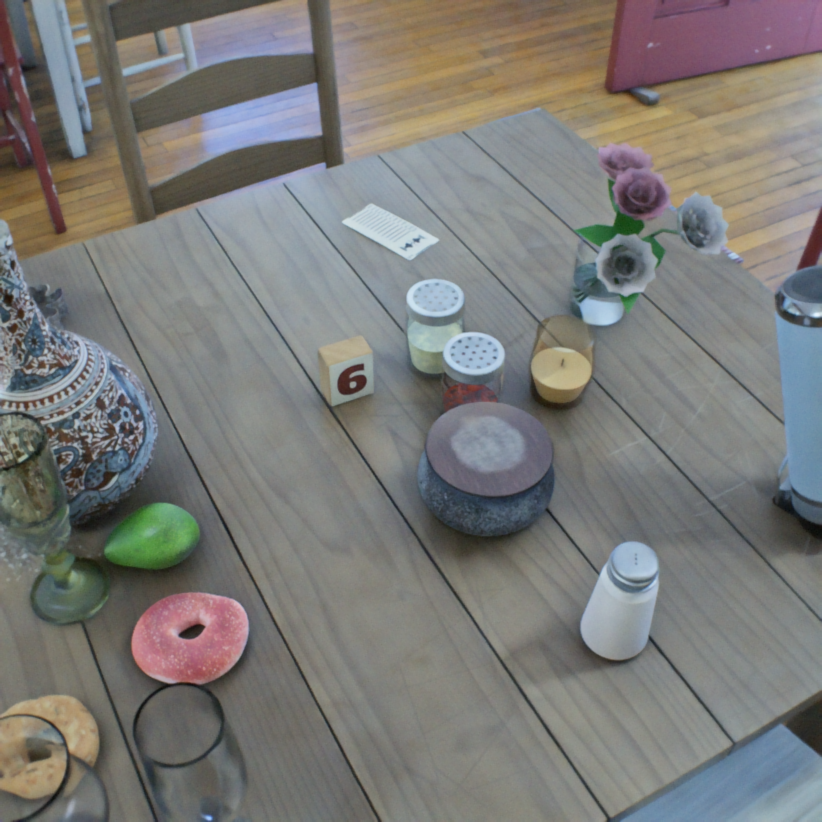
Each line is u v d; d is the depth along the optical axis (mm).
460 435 882
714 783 1038
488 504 851
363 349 985
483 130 1396
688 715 773
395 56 3166
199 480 945
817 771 1042
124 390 853
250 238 1217
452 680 796
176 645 788
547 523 908
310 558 881
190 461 963
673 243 1209
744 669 800
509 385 1035
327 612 842
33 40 3286
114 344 1082
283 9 3427
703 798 1026
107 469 834
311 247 1203
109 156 2752
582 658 810
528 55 3172
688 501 925
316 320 1108
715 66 3068
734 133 2835
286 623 834
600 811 719
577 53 3185
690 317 1111
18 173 2697
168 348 1076
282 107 2935
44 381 797
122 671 802
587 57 3165
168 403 1017
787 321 778
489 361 929
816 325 758
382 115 2899
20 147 2677
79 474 819
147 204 1510
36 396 795
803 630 825
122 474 848
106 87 1381
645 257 934
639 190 941
